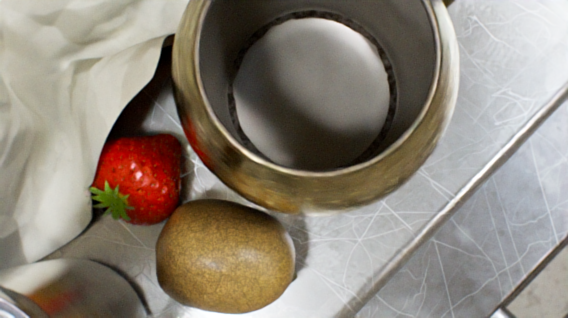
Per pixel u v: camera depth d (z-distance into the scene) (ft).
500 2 1.377
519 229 1.549
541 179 1.553
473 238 1.549
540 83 1.372
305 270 1.360
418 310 1.543
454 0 1.289
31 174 1.317
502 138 1.368
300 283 1.359
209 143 1.054
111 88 1.219
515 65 1.373
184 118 1.091
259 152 1.355
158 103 1.370
